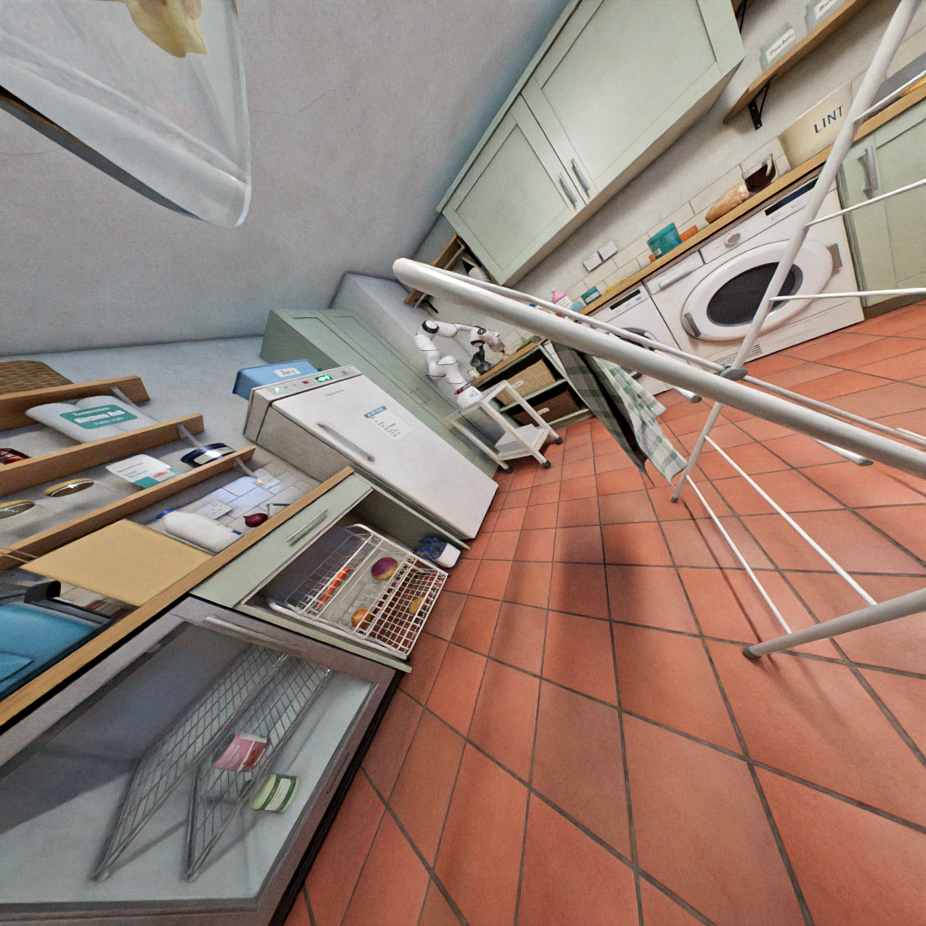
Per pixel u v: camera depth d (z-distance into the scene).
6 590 0.719
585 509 1.067
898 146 0.769
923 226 0.854
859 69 0.935
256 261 1.163
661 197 1.302
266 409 0.991
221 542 0.772
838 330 1.125
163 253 0.918
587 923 0.352
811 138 0.862
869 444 0.134
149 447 1.036
